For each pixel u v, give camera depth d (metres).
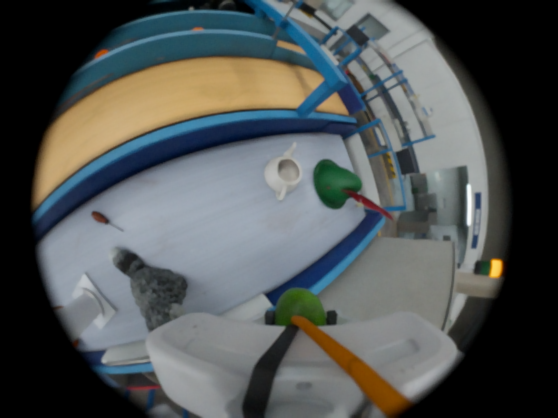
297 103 0.400
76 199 0.153
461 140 0.996
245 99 0.321
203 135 0.317
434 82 0.906
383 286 0.346
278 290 0.448
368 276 0.429
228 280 0.394
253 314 0.334
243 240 0.424
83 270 0.164
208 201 0.385
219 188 0.400
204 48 0.223
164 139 0.241
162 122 0.229
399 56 1.164
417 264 0.327
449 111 0.971
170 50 0.171
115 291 0.222
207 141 0.357
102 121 0.146
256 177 0.452
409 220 2.935
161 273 0.283
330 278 0.428
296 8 0.322
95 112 0.126
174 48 0.172
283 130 0.483
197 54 0.235
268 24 0.295
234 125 0.335
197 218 0.369
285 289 0.441
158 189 0.321
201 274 0.361
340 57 3.103
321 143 0.595
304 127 0.509
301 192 0.525
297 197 0.516
